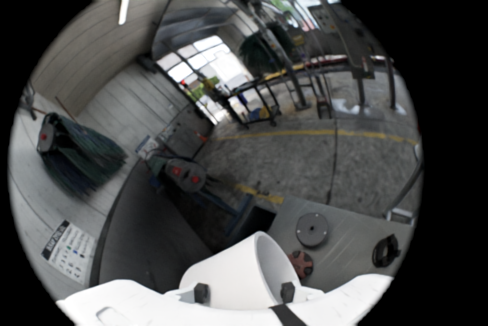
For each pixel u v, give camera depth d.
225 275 0.090
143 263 0.480
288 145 1.519
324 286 0.105
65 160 0.420
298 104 1.834
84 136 0.493
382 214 0.297
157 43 2.020
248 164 1.854
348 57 0.458
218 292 0.078
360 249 0.093
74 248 0.197
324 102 1.074
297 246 0.210
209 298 0.078
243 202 1.401
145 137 3.042
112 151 0.972
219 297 0.074
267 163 1.604
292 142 1.496
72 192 0.425
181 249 0.940
